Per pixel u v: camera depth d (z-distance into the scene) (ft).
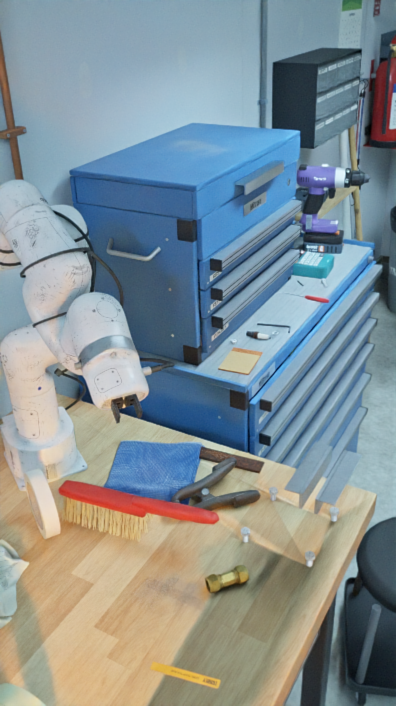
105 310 2.940
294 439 5.318
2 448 4.354
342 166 9.611
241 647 3.020
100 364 2.848
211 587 3.247
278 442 5.209
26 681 2.908
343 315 5.778
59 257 2.995
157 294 4.730
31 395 3.820
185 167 4.568
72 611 3.223
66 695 2.845
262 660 2.959
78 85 4.692
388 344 11.311
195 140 5.269
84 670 2.946
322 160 9.326
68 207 3.579
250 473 4.057
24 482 3.730
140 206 4.461
